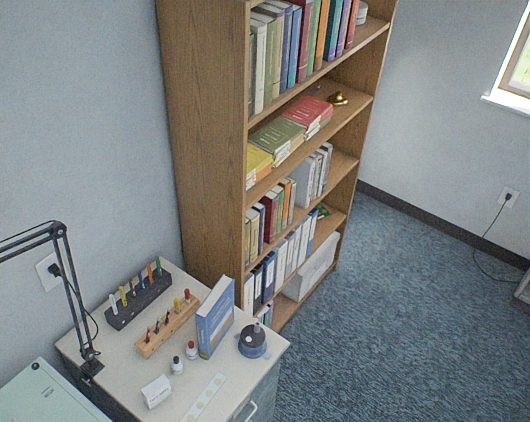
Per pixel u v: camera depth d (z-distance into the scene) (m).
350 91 2.131
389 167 3.163
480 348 2.595
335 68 2.149
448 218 3.103
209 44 1.258
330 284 2.855
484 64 2.456
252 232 1.753
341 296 2.798
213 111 1.393
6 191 1.200
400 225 3.217
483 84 2.513
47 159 1.256
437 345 2.598
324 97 2.088
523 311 2.758
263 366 1.560
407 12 2.546
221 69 1.282
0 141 1.127
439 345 2.598
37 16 1.065
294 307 2.625
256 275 1.955
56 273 1.412
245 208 1.585
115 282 1.732
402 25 2.599
